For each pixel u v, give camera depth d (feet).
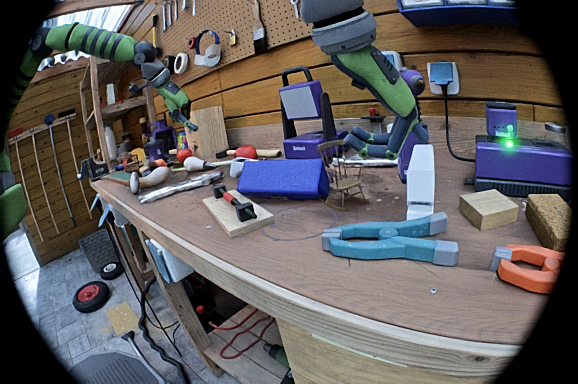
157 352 3.524
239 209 1.228
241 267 0.956
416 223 0.901
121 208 2.090
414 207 1.026
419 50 1.906
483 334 0.408
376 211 1.207
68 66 6.780
